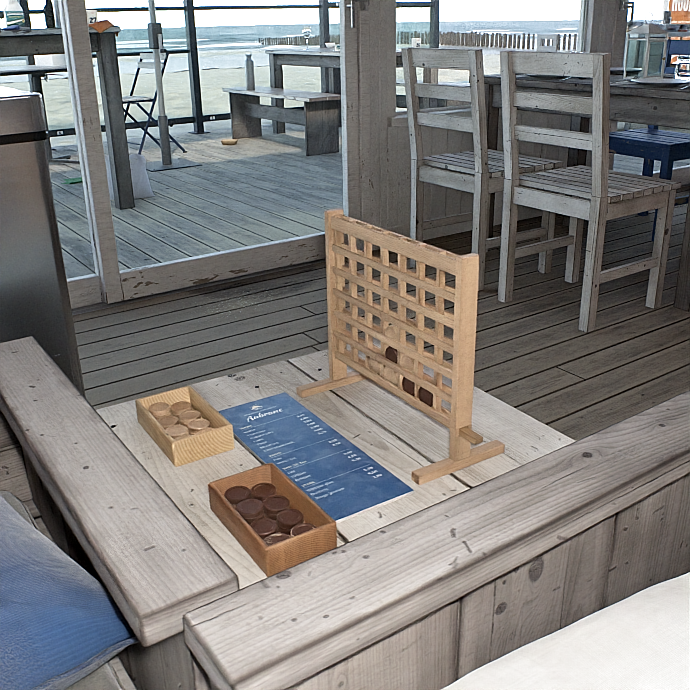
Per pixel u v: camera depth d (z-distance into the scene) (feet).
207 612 1.673
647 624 1.804
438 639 2.025
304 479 2.909
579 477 2.139
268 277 10.675
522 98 8.462
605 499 2.065
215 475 2.971
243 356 8.175
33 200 4.740
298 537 2.425
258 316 9.270
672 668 1.666
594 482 2.114
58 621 1.967
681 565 2.734
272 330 8.841
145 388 7.499
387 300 3.181
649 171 13.253
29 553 2.154
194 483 2.922
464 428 2.923
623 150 12.145
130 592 1.736
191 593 1.732
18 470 3.361
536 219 13.474
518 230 12.790
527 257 11.337
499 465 3.001
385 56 10.869
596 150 7.852
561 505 2.018
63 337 5.115
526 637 2.276
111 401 7.274
